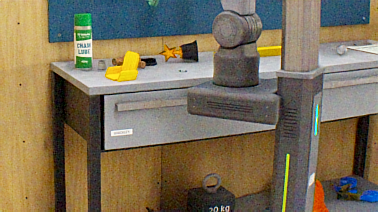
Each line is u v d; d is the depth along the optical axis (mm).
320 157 3205
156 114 2327
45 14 2708
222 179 3046
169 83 2327
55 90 2694
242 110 1966
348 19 3137
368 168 3319
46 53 2728
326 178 3236
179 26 2870
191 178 2996
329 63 2566
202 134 2391
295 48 1916
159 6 2832
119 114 2286
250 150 3071
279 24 3018
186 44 2662
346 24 3137
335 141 3222
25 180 2766
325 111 2547
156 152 2927
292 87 1919
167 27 2854
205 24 2905
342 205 2854
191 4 2874
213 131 2403
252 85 2052
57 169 2737
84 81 2333
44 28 2714
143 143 2326
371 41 3112
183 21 2873
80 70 2535
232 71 2040
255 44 2084
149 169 2927
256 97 1941
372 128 3290
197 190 2871
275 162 1984
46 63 2733
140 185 2924
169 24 2855
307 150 1930
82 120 2477
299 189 1944
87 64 2537
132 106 2264
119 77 2319
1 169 2730
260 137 3079
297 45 1911
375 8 3201
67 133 2795
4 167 2733
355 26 3173
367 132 3207
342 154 3248
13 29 2677
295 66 1921
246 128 2443
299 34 1904
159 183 2951
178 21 2866
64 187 2755
